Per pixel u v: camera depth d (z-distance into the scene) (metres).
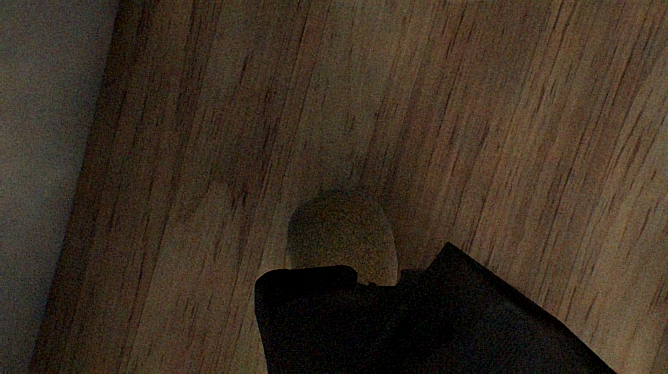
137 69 0.233
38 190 0.209
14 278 0.212
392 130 0.232
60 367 0.246
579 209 0.234
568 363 0.077
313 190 0.236
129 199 0.238
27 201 0.204
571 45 0.227
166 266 0.241
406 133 0.232
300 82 0.231
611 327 0.238
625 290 0.237
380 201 0.235
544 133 0.231
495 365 0.078
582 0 0.225
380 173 0.234
